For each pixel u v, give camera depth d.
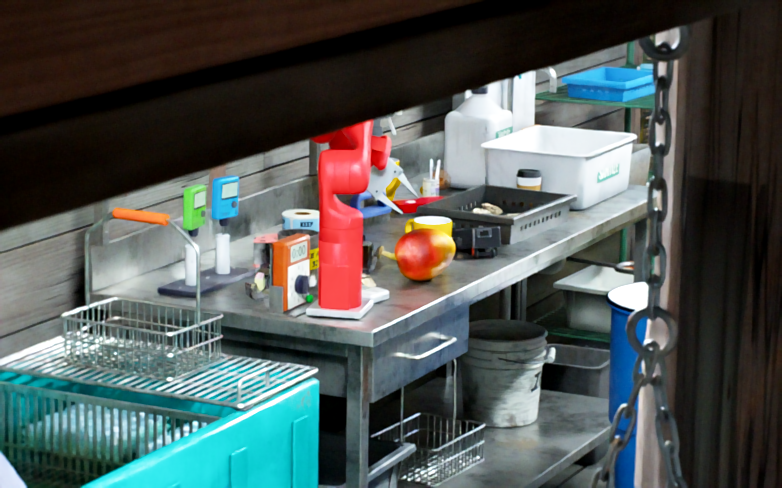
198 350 4.542
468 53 1.183
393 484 5.402
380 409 6.310
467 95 6.566
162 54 0.918
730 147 2.141
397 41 1.109
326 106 1.049
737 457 2.188
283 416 4.459
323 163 4.758
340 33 1.060
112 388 4.462
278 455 4.457
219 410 4.695
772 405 2.175
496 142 6.107
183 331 4.486
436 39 1.147
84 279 5.158
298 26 1.018
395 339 4.873
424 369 5.022
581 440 6.056
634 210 6.040
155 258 5.222
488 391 6.134
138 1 0.899
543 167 5.968
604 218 5.872
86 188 0.879
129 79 0.899
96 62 0.877
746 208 2.144
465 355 6.152
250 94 0.985
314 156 5.845
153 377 4.488
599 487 6.469
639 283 5.869
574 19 1.309
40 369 4.576
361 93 1.079
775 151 2.129
